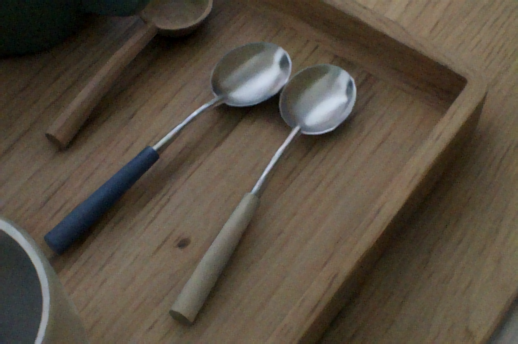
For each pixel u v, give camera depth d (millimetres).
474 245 394
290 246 384
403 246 394
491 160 419
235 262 380
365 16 426
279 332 339
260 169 405
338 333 371
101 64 438
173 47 444
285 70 429
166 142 399
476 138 426
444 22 466
